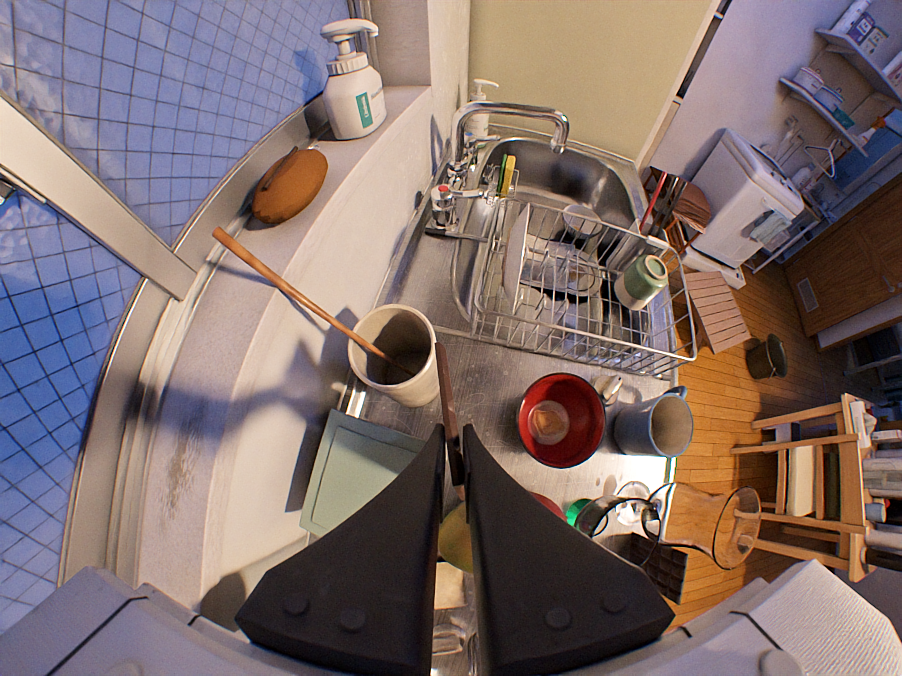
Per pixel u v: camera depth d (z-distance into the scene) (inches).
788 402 43.85
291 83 7.15
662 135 50.11
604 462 12.68
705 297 46.63
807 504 18.85
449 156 20.40
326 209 8.10
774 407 43.72
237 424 5.72
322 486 8.14
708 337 42.86
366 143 9.60
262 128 7.08
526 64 17.44
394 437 9.04
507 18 13.36
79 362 2.80
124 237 3.34
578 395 12.76
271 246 7.38
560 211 14.09
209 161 5.51
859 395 41.17
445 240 18.04
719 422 43.60
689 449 41.86
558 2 10.85
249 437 6.41
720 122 37.76
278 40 5.17
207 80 3.79
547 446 12.48
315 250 8.19
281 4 4.09
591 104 19.43
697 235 51.38
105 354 3.70
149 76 2.13
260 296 6.65
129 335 4.50
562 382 12.74
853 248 29.60
